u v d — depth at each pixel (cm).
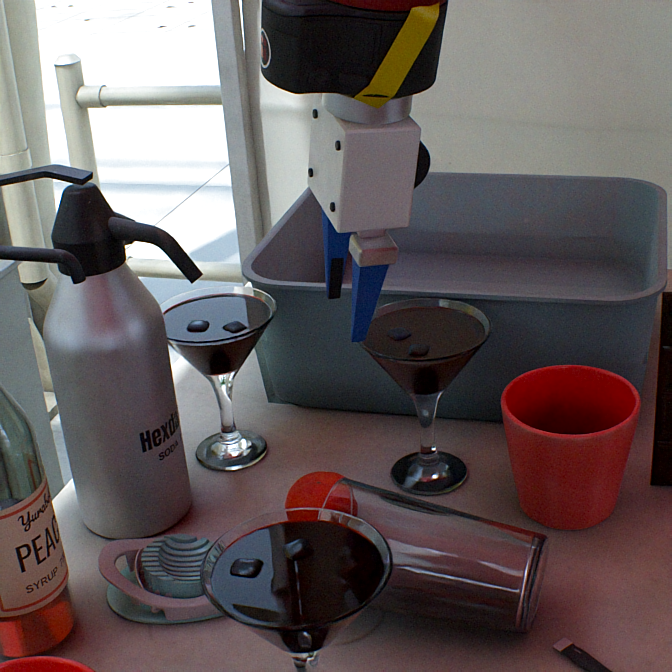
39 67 279.4
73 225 78.4
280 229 109.3
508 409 82.2
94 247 78.7
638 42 133.8
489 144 144.5
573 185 116.3
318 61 61.0
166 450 85.7
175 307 95.3
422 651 73.2
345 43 60.5
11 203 251.0
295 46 60.2
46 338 81.9
